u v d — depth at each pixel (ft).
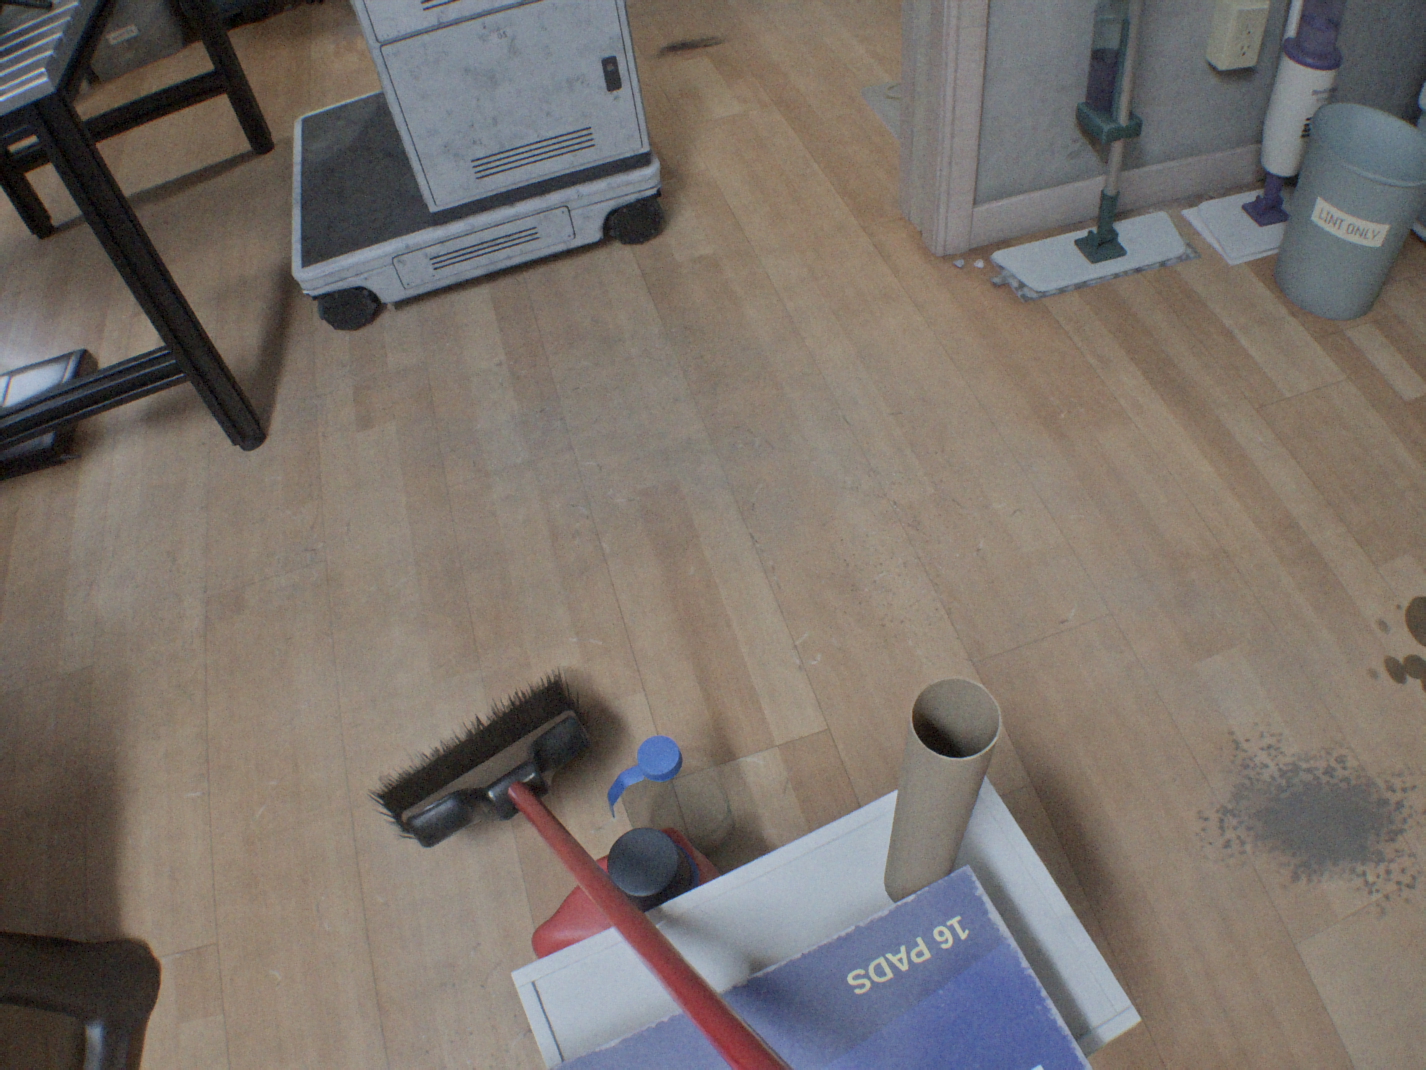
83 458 5.348
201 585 4.691
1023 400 4.767
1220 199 5.434
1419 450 4.322
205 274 6.222
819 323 5.224
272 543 4.790
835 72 6.708
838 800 3.734
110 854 3.896
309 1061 3.341
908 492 4.526
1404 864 3.253
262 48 8.264
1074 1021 1.994
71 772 4.150
